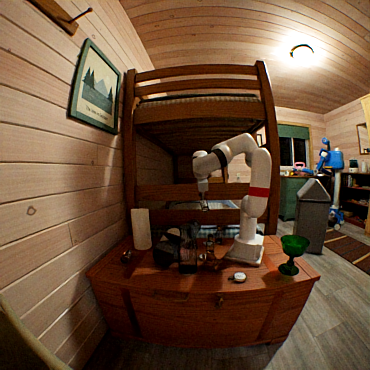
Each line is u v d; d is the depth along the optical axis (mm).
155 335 519
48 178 418
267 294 426
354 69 680
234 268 562
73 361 271
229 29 926
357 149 1564
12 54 136
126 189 991
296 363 264
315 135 2509
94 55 534
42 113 354
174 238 658
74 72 453
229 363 403
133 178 983
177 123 1136
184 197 964
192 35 1058
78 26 345
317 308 556
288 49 989
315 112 2411
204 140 1755
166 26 922
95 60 555
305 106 2280
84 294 521
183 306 473
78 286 499
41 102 336
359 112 1281
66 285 434
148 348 520
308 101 2047
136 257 681
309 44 766
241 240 629
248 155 569
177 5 663
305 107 2323
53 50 295
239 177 2828
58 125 441
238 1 550
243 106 849
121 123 952
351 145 1714
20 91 237
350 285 564
